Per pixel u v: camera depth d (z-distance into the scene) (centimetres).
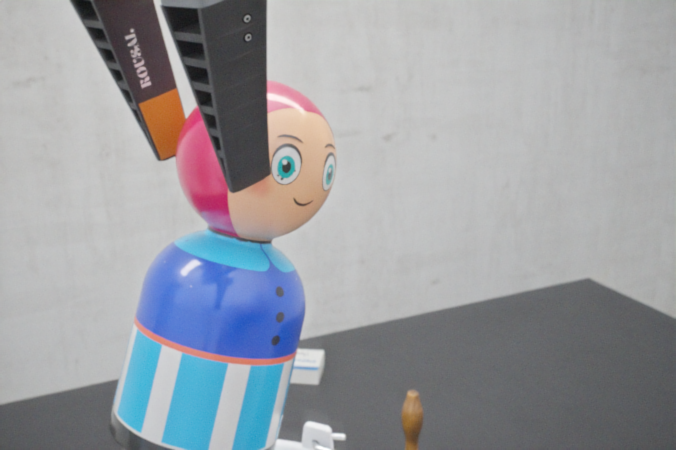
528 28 153.3
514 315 150.9
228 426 38.6
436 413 117.4
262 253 40.0
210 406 38.1
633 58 166.9
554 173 166.0
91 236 127.5
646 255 184.9
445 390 123.9
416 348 137.9
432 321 148.6
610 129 169.5
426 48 144.7
